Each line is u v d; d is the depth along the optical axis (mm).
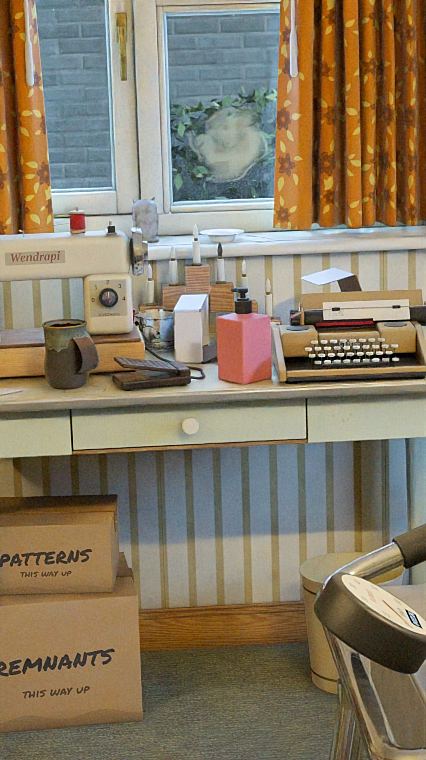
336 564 3953
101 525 3646
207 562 4089
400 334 3515
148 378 3419
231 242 3930
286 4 3902
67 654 3661
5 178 3907
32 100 3891
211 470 4042
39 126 3921
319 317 3587
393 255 3966
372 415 3468
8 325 3934
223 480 4049
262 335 3439
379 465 4069
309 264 3956
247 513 4070
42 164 3943
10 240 3530
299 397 3403
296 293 3968
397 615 1422
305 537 4093
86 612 3649
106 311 3567
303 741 3594
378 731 1299
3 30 3885
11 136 3951
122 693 3698
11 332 3648
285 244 3900
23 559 3664
